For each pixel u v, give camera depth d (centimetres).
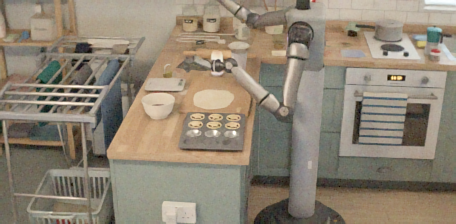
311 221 356.0
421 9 415.7
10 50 455.0
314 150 342.0
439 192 409.0
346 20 423.8
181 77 345.7
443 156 393.2
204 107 305.1
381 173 402.1
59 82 356.1
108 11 436.2
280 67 378.6
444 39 408.9
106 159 450.4
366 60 370.8
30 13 441.7
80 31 444.2
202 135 278.3
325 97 384.8
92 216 338.5
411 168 398.7
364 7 419.0
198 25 432.5
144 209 282.7
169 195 278.4
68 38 425.6
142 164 273.1
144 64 450.4
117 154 269.7
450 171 398.1
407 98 370.8
